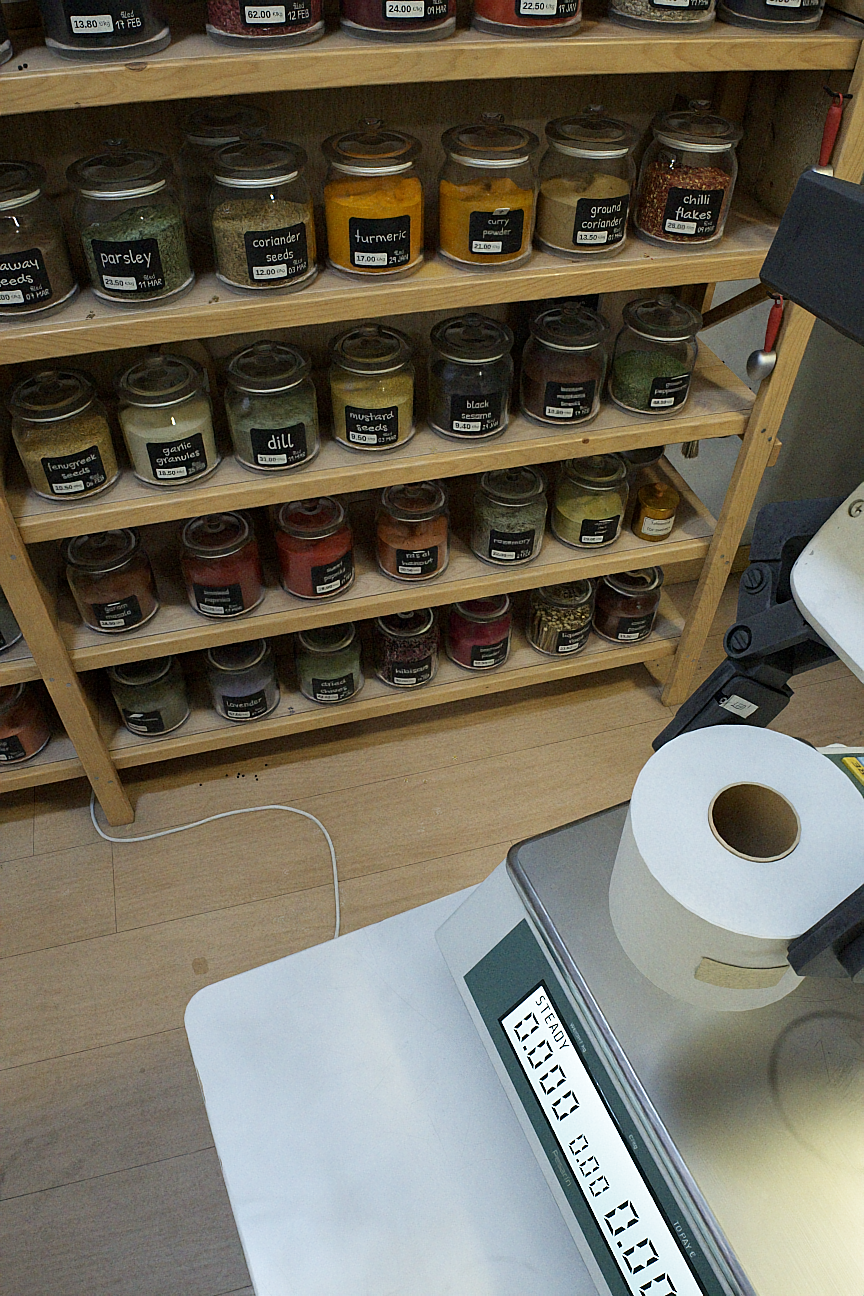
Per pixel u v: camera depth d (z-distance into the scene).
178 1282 1.150
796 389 1.796
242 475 1.236
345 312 1.070
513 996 0.531
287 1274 0.489
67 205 1.162
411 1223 0.508
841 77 1.094
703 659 1.955
